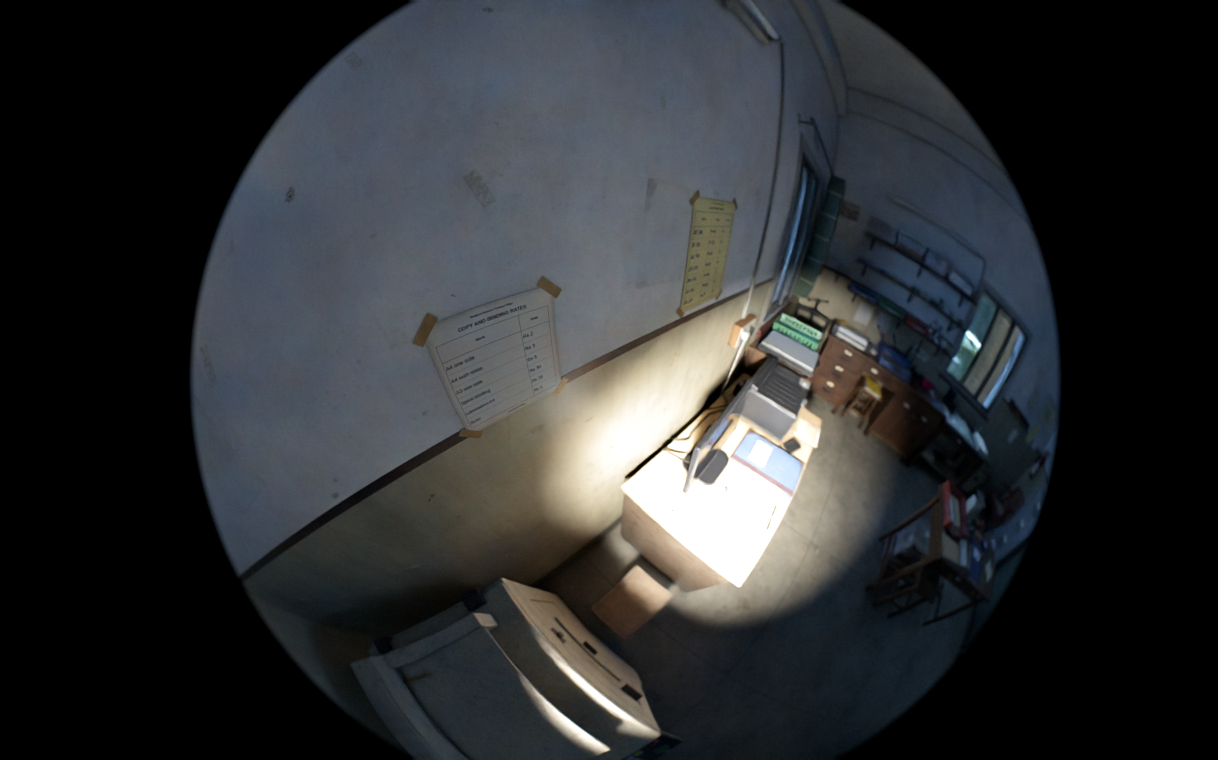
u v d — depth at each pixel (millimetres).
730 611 1039
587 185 325
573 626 688
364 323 201
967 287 775
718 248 685
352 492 245
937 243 978
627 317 563
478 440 426
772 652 768
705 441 726
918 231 1114
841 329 1982
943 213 746
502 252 300
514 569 812
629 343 617
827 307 2365
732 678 684
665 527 844
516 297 351
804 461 1040
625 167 345
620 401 725
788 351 1378
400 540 355
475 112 156
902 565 811
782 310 1844
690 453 1075
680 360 877
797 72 400
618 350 601
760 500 905
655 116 307
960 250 752
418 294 243
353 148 81
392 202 160
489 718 143
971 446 875
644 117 297
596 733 184
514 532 673
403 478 326
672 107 309
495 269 306
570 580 1201
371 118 72
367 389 234
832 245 1993
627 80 228
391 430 284
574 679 313
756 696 541
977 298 747
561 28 108
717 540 787
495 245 287
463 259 266
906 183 944
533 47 120
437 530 432
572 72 179
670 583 1209
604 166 321
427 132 136
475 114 158
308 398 159
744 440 1122
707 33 183
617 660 719
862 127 930
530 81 162
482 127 176
